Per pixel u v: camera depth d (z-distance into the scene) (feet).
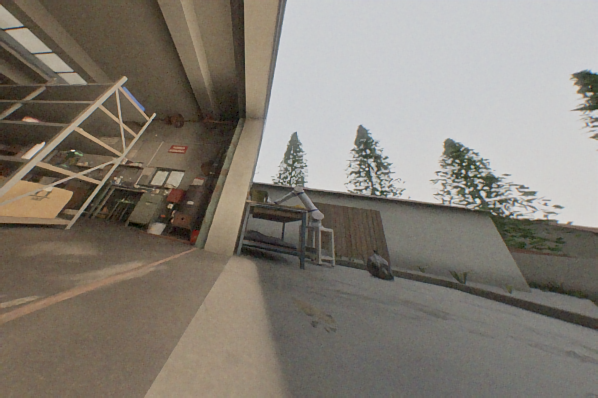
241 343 1.312
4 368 0.824
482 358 1.752
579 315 4.320
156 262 2.997
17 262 2.012
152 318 1.420
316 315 2.055
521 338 2.556
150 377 0.911
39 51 11.223
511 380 1.468
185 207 7.415
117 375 0.890
